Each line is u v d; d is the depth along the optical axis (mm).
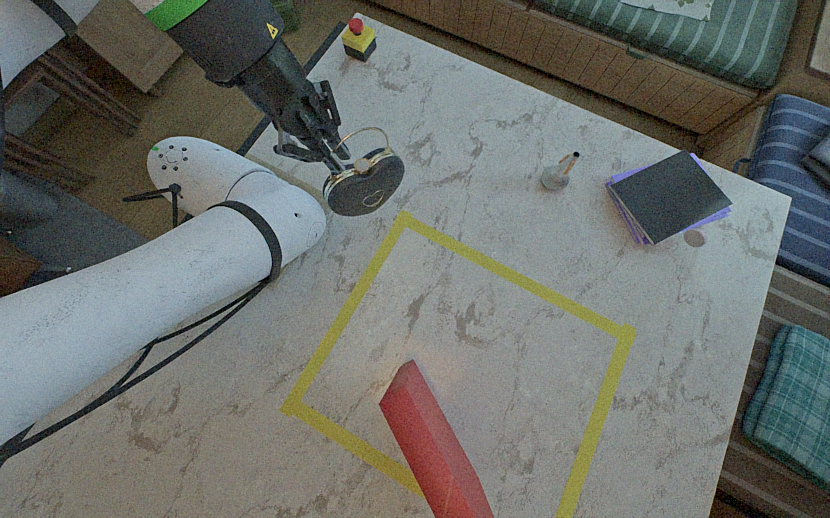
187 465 595
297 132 370
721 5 1310
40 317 235
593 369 636
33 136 1589
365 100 811
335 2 1883
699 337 651
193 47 271
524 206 730
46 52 1250
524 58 1670
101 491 585
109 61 1405
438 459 306
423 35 1812
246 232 385
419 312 668
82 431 612
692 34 1271
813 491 851
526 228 716
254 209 410
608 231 713
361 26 775
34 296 244
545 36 1515
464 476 387
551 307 669
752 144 1248
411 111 801
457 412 616
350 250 705
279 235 424
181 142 482
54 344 235
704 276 684
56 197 1545
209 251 348
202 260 340
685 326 657
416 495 580
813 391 844
